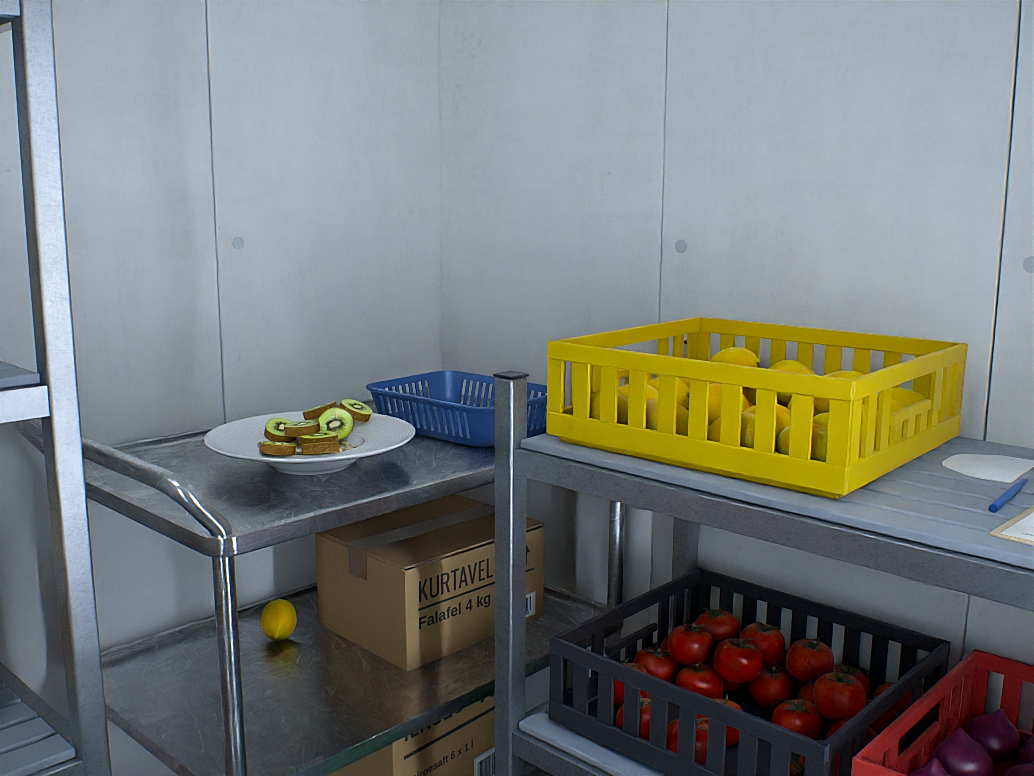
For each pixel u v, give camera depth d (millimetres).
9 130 1398
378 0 1825
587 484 1218
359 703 1436
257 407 1756
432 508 1780
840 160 1415
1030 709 1328
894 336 1326
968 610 1372
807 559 1536
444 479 1356
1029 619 1315
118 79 1501
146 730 1328
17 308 1439
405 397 1640
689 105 1574
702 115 1560
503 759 1389
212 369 1683
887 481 1116
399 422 1550
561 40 1733
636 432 1194
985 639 1360
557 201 1788
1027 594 875
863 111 1382
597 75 1689
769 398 1072
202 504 1101
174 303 1617
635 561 1773
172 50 1556
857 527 993
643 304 1687
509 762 1383
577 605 1781
